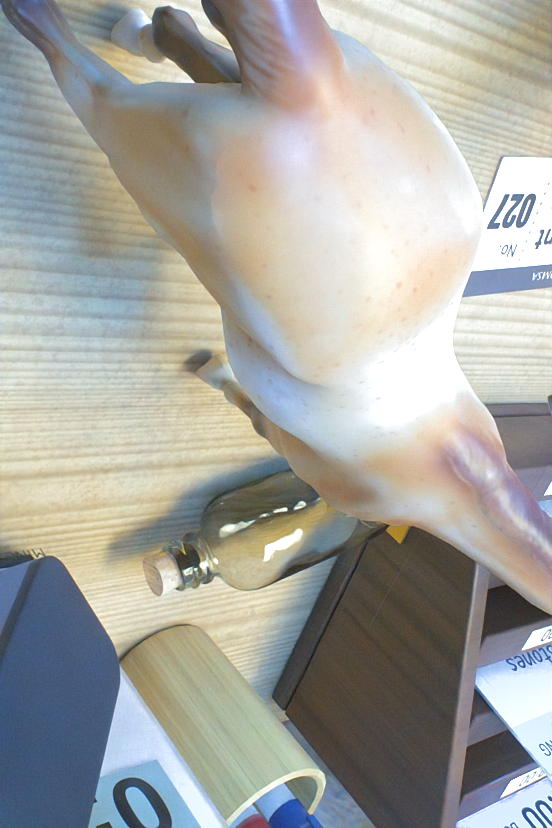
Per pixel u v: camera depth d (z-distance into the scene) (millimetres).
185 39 186
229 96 145
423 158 153
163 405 322
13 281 261
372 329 159
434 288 162
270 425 265
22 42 226
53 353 283
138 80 249
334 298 154
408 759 413
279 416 195
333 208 147
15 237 254
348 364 165
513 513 208
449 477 204
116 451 321
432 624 401
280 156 143
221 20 144
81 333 285
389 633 419
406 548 411
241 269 152
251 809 349
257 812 351
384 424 190
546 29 329
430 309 165
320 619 452
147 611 382
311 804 371
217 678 375
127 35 227
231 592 410
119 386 305
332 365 164
